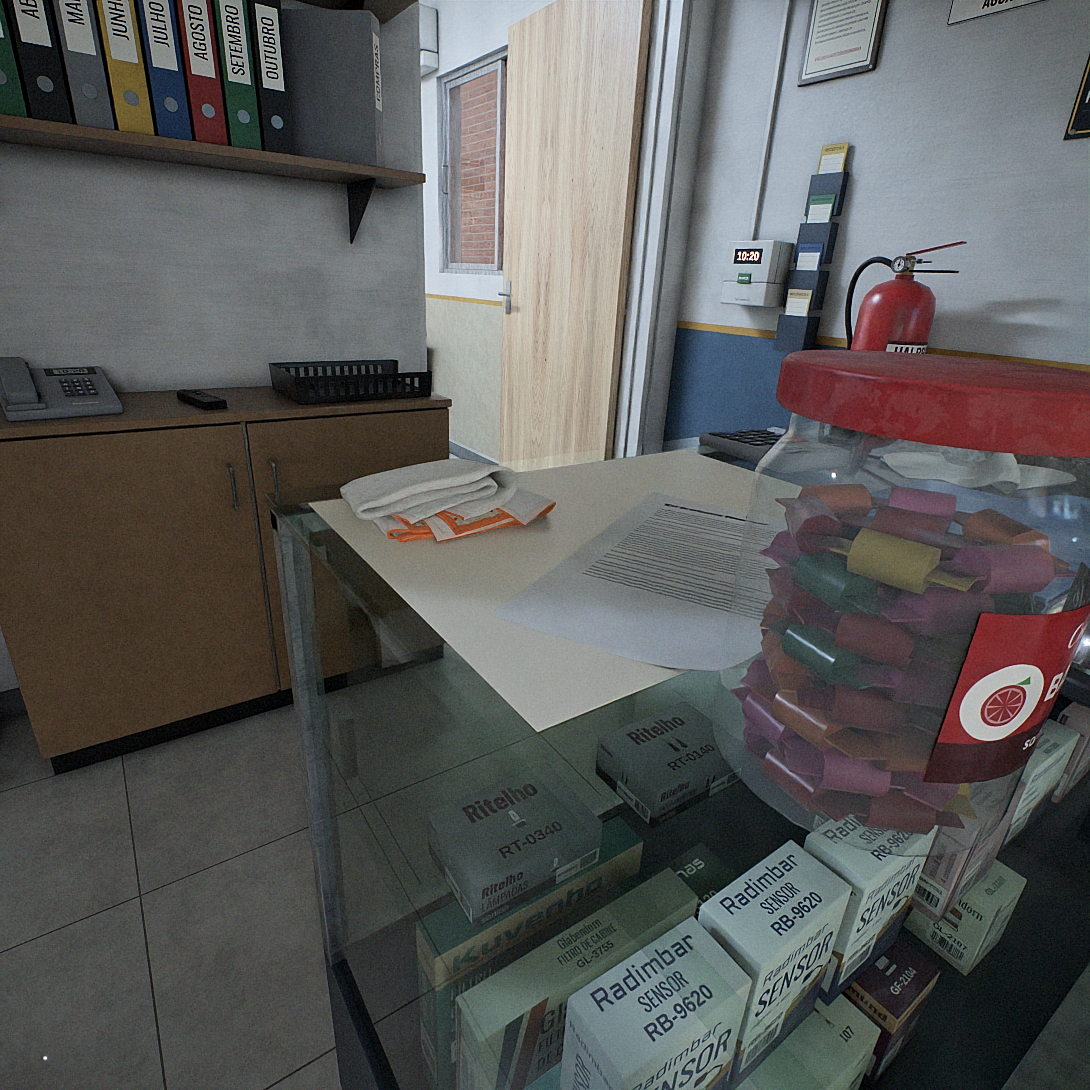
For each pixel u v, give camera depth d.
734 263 2.102
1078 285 1.478
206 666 1.549
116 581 1.376
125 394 1.527
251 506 1.481
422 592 0.392
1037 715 0.201
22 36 1.118
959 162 1.625
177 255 1.519
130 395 1.518
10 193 1.325
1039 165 1.496
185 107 1.273
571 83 2.483
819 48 1.843
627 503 0.568
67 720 1.415
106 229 1.430
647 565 0.444
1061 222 1.482
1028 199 1.524
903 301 1.616
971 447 0.170
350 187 1.654
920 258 1.738
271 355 1.707
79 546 1.315
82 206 1.394
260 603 1.572
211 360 1.632
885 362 0.212
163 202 1.470
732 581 0.426
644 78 2.216
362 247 1.743
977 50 1.553
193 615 1.491
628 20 2.187
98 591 1.363
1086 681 0.312
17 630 1.304
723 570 0.442
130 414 1.335
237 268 1.596
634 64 2.197
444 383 4.171
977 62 1.557
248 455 1.457
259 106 1.348
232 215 1.553
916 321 1.625
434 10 3.428
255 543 1.515
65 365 1.470
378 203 1.729
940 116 1.640
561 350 2.836
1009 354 1.611
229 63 1.288
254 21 1.288
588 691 0.306
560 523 0.514
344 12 1.384
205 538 1.448
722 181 2.199
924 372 0.189
